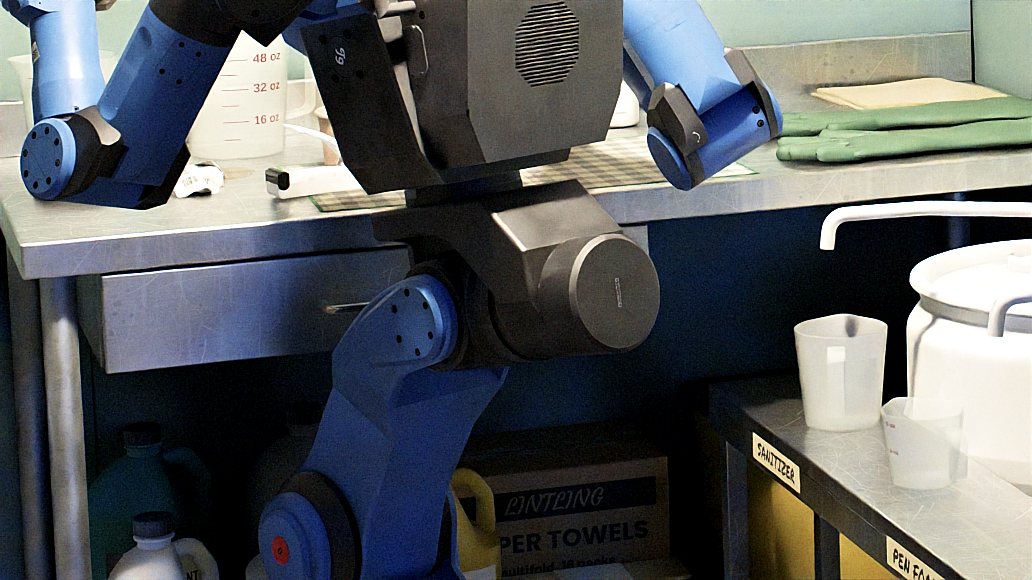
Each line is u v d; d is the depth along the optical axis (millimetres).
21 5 2878
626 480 3704
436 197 2850
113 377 3710
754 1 3952
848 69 3986
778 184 3370
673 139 3016
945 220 4024
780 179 3370
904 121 3657
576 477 3683
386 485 2975
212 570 3350
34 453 3618
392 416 2914
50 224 3185
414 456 2980
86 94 2852
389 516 3009
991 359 3096
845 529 2899
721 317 3985
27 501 3626
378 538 3009
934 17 4045
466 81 2727
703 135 3020
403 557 3045
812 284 4026
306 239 3187
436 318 2814
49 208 3277
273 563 3028
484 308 2807
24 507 3630
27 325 3598
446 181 2800
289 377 3788
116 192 2820
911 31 4036
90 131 2764
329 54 2834
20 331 3598
